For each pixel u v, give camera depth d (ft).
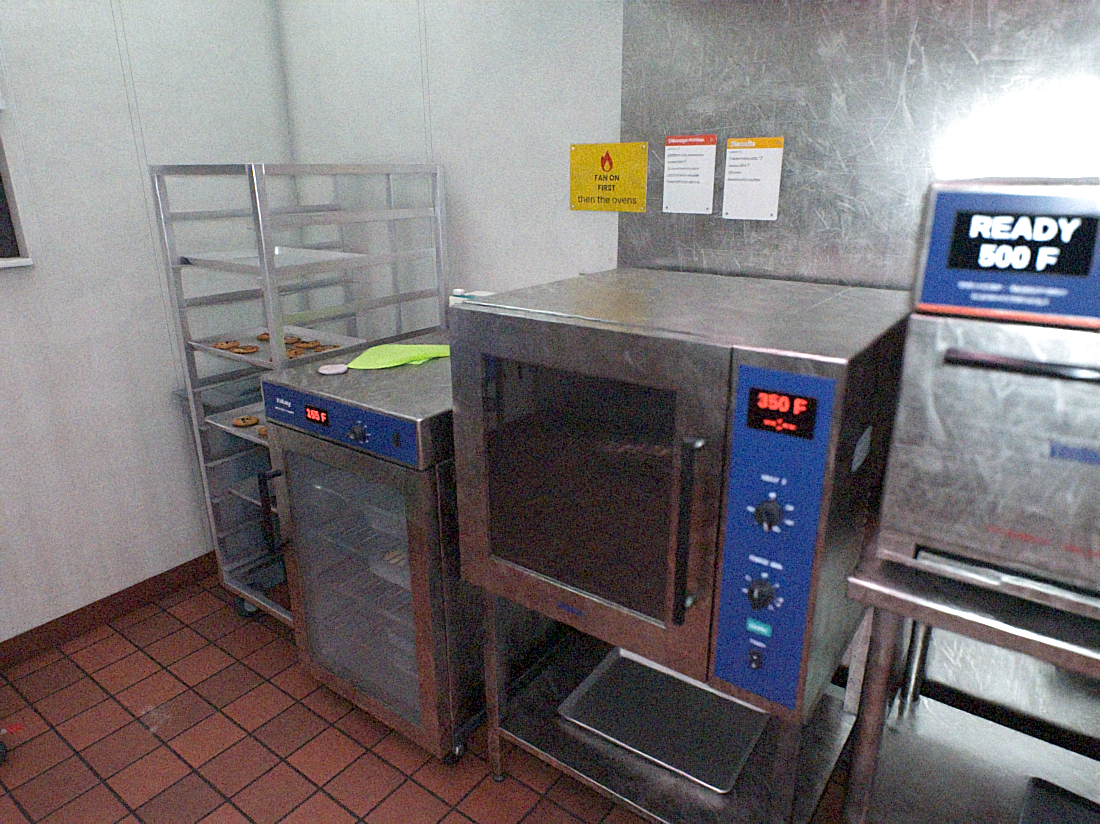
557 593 4.833
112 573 8.250
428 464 5.087
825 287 5.308
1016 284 2.971
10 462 7.230
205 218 7.145
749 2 5.442
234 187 8.580
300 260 7.273
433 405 5.217
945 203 3.047
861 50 5.085
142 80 7.565
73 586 7.932
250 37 8.406
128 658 7.704
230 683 7.322
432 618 5.443
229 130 8.406
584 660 6.707
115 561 8.252
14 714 6.920
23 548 7.466
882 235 5.311
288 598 8.765
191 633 8.114
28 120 6.835
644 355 3.950
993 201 2.945
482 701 6.177
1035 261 2.910
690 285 5.426
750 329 3.950
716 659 4.185
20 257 7.088
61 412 7.520
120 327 7.835
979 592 3.596
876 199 5.273
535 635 6.684
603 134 6.456
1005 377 3.084
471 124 7.307
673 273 6.040
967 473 3.271
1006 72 4.631
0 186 6.927
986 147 4.796
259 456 8.452
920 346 3.251
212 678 7.395
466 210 7.641
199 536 9.038
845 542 4.054
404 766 6.296
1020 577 3.425
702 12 5.666
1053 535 3.130
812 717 6.000
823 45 5.220
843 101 5.236
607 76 6.288
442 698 5.725
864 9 5.010
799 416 3.507
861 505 4.239
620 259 6.678
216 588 8.982
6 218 7.011
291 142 9.065
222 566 8.007
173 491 8.657
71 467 7.695
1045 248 2.879
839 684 6.465
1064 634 3.271
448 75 7.320
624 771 5.473
